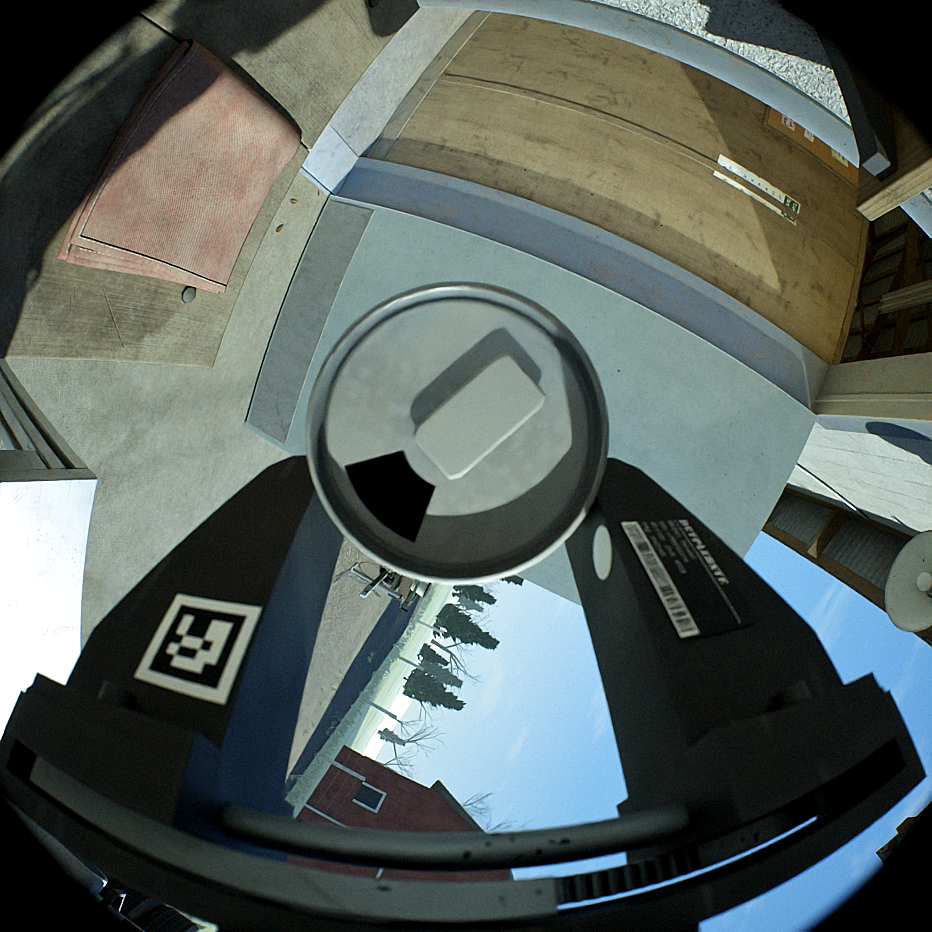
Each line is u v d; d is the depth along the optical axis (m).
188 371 1.204
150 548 1.338
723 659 0.052
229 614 0.057
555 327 0.070
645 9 0.220
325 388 0.074
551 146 1.280
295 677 0.068
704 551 0.072
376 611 7.162
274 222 1.210
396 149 1.387
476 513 0.078
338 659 5.877
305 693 4.802
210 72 0.143
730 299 1.210
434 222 1.314
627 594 0.067
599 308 1.266
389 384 0.075
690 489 1.317
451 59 1.261
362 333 0.073
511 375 0.073
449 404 0.074
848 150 0.236
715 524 1.318
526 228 1.311
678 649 0.054
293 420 1.588
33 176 0.091
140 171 0.159
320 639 4.395
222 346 1.311
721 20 0.182
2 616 0.153
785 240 1.155
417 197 1.360
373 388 0.075
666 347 1.243
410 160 1.386
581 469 0.077
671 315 1.265
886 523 1.797
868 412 0.868
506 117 1.287
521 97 1.257
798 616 0.057
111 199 0.152
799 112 0.240
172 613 0.055
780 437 1.204
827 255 1.117
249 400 1.618
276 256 1.325
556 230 1.293
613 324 1.267
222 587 0.061
